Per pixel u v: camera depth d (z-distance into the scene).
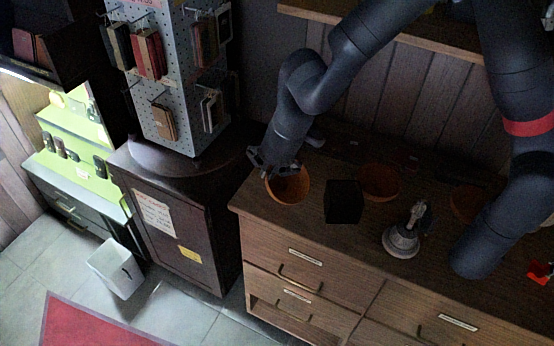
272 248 0.945
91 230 1.717
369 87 0.986
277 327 1.436
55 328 1.466
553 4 0.558
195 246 1.274
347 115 1.088
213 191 1.057
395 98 0.969
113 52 0.824
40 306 1.536
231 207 0.876
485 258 0.673
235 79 0.999
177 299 1.594
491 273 0.749
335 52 0.480
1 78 1.346
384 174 0.912
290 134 0.617
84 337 1.448
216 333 1.492
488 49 0.462
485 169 0.975
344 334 1.120
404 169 0.944
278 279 1.062
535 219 0.558
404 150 0.984
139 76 0.935
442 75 0.860
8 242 1.740
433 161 0.991
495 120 0.867
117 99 1.122
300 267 0.944
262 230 0.905
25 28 0.959
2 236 1.695
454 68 0.833
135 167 1.118
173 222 1.221
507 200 0.569
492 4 0.440
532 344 0.699
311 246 0.847
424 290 0.731
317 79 0.501
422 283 0.735
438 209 0.873
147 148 1.107
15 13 0.954
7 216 1.689
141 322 1.513
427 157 1.002
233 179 1.156
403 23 0.444
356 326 1.043
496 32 0.444
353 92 1.022
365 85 0.988
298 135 0.623
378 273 0.769
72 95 1.508
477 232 0.663
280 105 0.591
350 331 1.083
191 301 1.589
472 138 0.933
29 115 1.531
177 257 1.456
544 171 0.513
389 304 0.860
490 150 0.929
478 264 0.694
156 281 1.651
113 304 1.564
